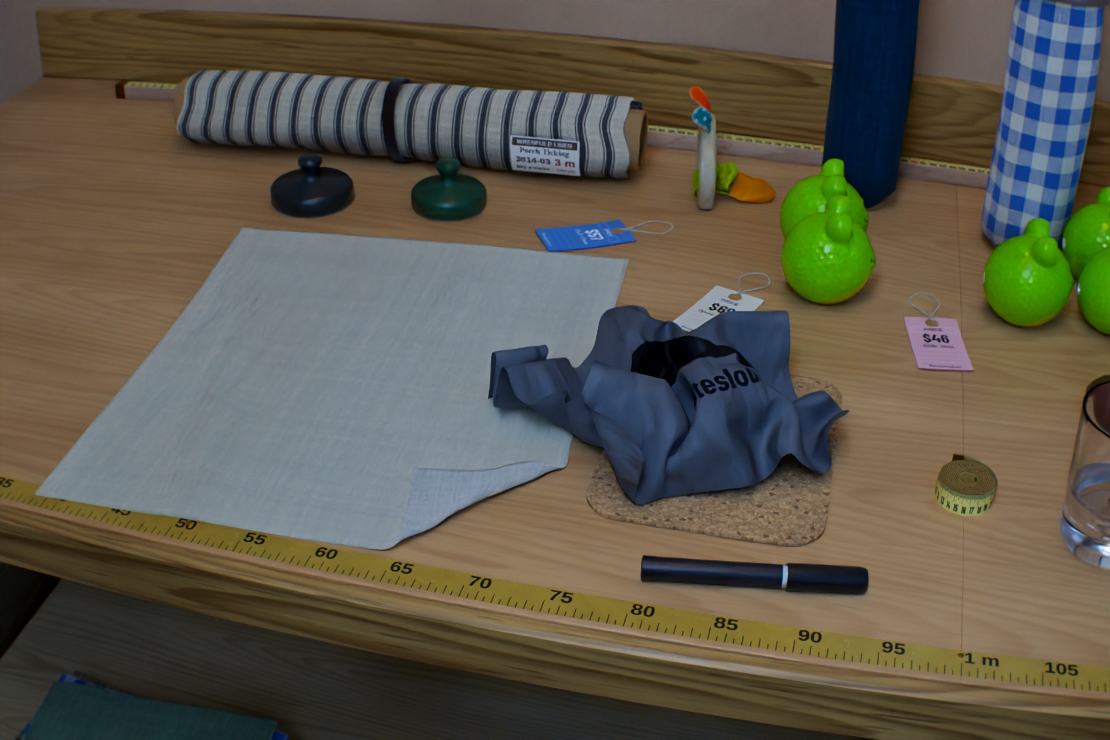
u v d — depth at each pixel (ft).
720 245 3.912
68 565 2.778
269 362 3.325
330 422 3.110
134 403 3.155
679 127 4.669
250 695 5.140
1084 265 3.502
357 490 2.893
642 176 4.317
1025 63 3.560
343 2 4.845
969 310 3.616
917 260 3.862
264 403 3.170
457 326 3.491
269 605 2.669
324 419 3.120
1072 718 2.336
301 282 3.681
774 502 2.864
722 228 4.007
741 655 2.481
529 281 3.703
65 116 4.784
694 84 4.568
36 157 4.454
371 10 4.837
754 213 4.101
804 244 3.503
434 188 4.040
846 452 3.043
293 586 2.629
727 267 3.796
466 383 3.262
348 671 5.284
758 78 4.501
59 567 2.791
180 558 2.680
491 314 3.546
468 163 4.285
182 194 4.175
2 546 2.811
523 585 2.643
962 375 3.332
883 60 3.847
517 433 3.088
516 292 3.649
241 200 4.136
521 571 2.681
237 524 2.777
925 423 3.145
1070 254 3.692
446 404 3.183
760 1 4.484
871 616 2.571
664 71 4.570
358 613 2.615
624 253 3.857
